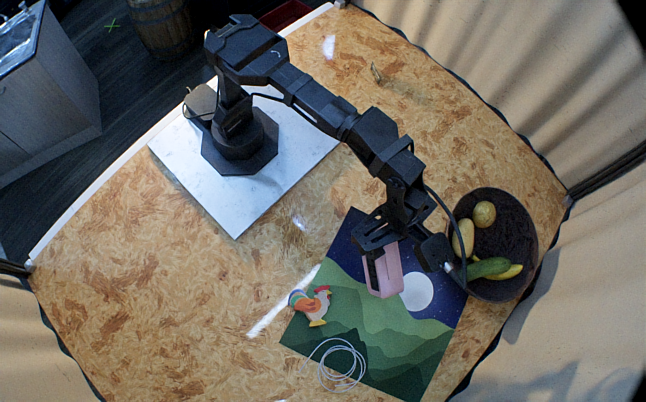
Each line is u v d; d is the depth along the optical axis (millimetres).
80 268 851
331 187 909
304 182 914
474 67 942
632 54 424
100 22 2309
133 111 2026
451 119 971
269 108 962
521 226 822
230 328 811
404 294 827
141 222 887
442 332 796
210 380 774
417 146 943
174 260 858
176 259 859
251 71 485
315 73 1015
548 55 676
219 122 766
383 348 790
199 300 830
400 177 433
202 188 896
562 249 758
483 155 937
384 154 436
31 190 1887
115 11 2339
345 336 801
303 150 924
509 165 929
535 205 891
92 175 1905
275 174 905
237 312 822
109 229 882
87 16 2351
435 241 468
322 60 1030
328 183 913
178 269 852
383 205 552
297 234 875
